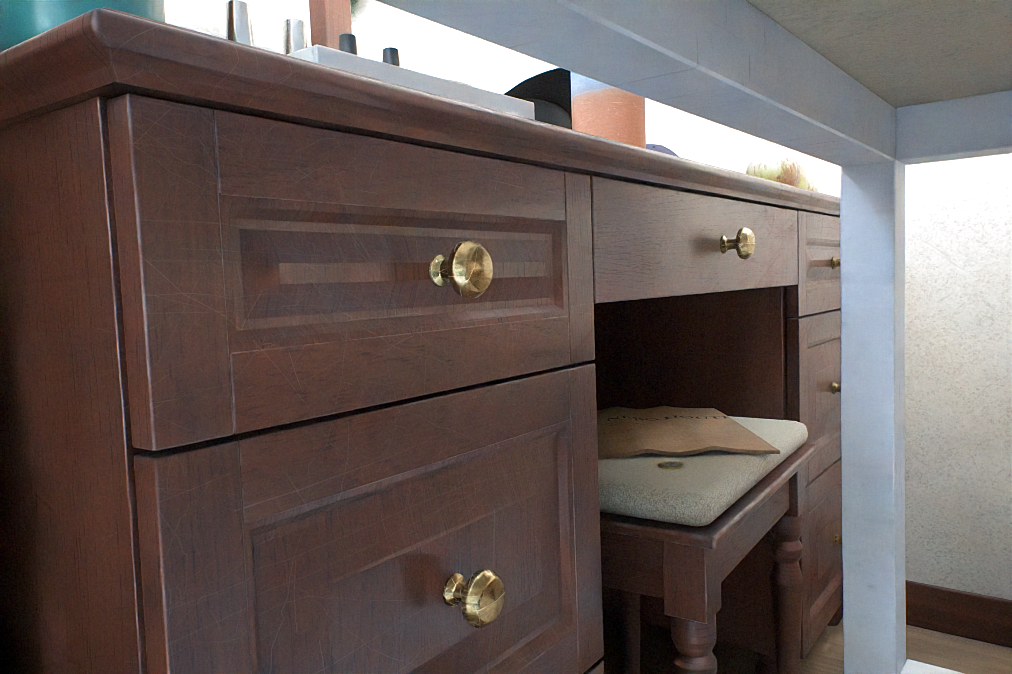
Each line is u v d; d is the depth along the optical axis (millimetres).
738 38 416
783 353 1078
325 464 394
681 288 748
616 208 639
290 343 376
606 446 880
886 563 772
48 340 365
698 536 683
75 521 364
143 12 397
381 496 437
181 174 328
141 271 315
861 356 770
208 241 339
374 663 425
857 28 486
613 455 836
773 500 930
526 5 281
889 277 749
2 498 411
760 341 1091
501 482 524
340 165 399
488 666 520
